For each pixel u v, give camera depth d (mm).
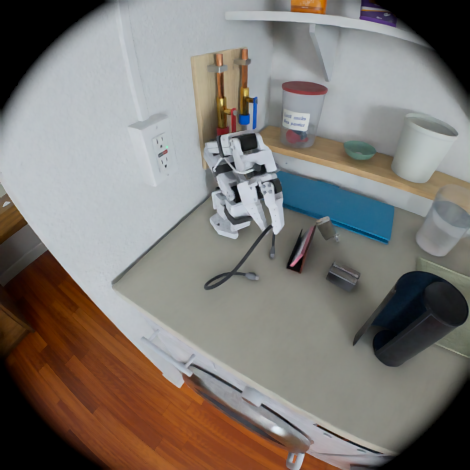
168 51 390
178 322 423
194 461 892
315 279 487
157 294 463
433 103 563
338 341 396
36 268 1607
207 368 578
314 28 415
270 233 581
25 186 279
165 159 448
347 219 590
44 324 1310
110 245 450
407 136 552
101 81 314
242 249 545
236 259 524
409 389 333
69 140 310
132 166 428
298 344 395
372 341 394
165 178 469
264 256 530
